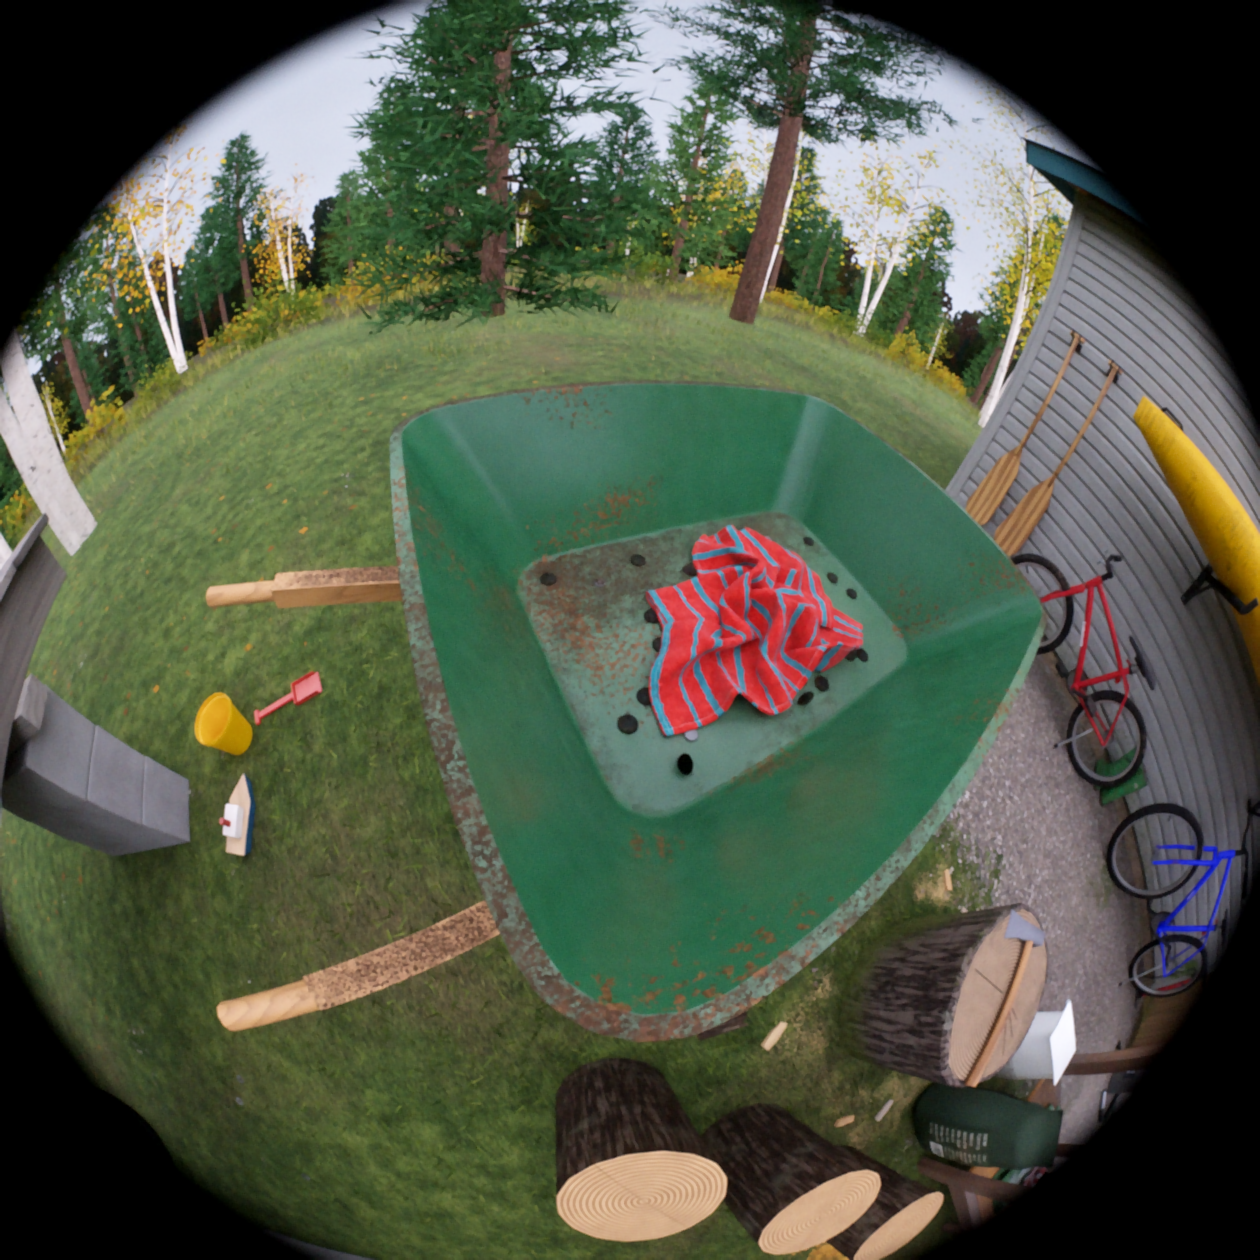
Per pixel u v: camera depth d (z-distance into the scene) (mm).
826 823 264
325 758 772
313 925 547
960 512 513
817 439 718
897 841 192
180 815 536
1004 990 287
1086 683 887
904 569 620
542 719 368
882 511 640
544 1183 257
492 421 480
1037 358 792
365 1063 384
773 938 167
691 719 489
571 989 137
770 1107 394
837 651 528
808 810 300
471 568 414
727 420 640
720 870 268
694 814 407
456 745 199
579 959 159
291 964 473
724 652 553
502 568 561
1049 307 529
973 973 329
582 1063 484
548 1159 310
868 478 652
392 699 888
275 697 829
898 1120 290
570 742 414
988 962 335
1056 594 984
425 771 804
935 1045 270
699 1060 497
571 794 321
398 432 393
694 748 474
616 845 321
